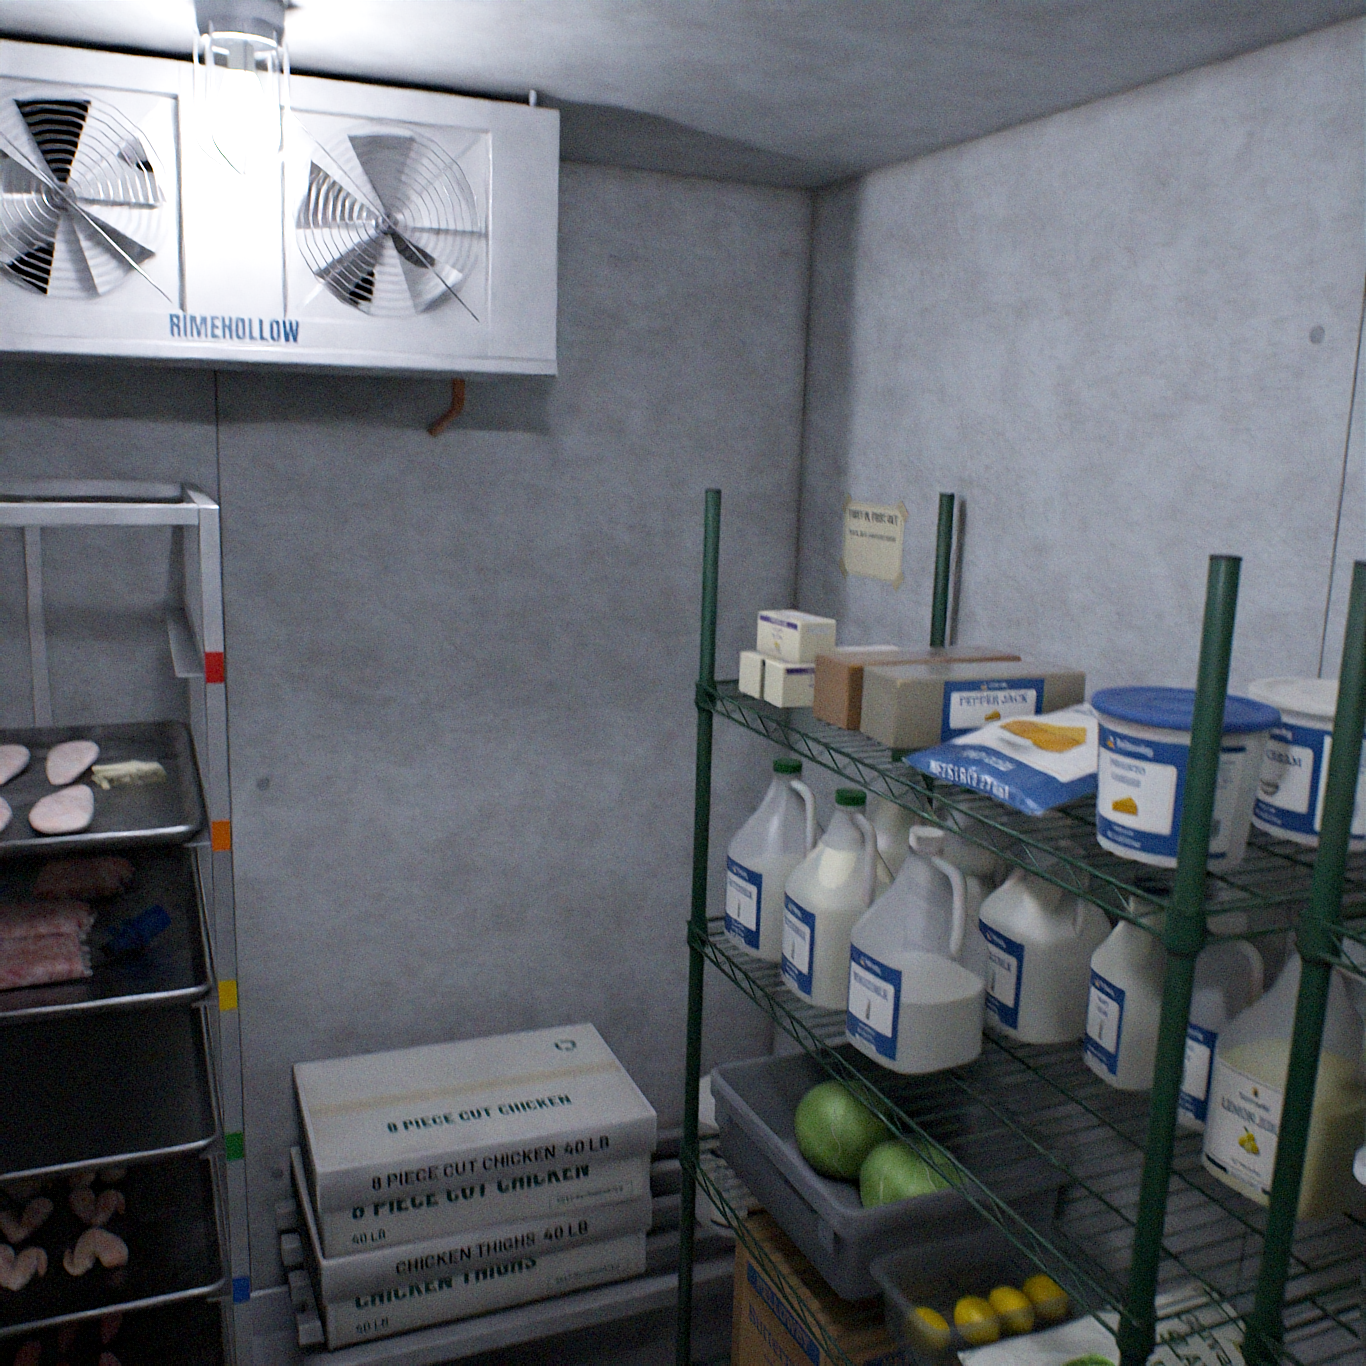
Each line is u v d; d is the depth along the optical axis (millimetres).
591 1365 2540
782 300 2621
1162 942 1128
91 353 1710
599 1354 2572
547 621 2553
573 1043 2533
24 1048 2054
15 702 2205
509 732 2566
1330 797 1083
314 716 2410
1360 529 1475
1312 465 1532
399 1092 2323
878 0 1457
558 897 2674
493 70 1799
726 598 2697
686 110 1991
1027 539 2033
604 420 2522
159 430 2215
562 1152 2225
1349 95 1458
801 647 1888
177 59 1782
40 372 2127
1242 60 1596
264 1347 2554
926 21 1525
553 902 2672
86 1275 1855
